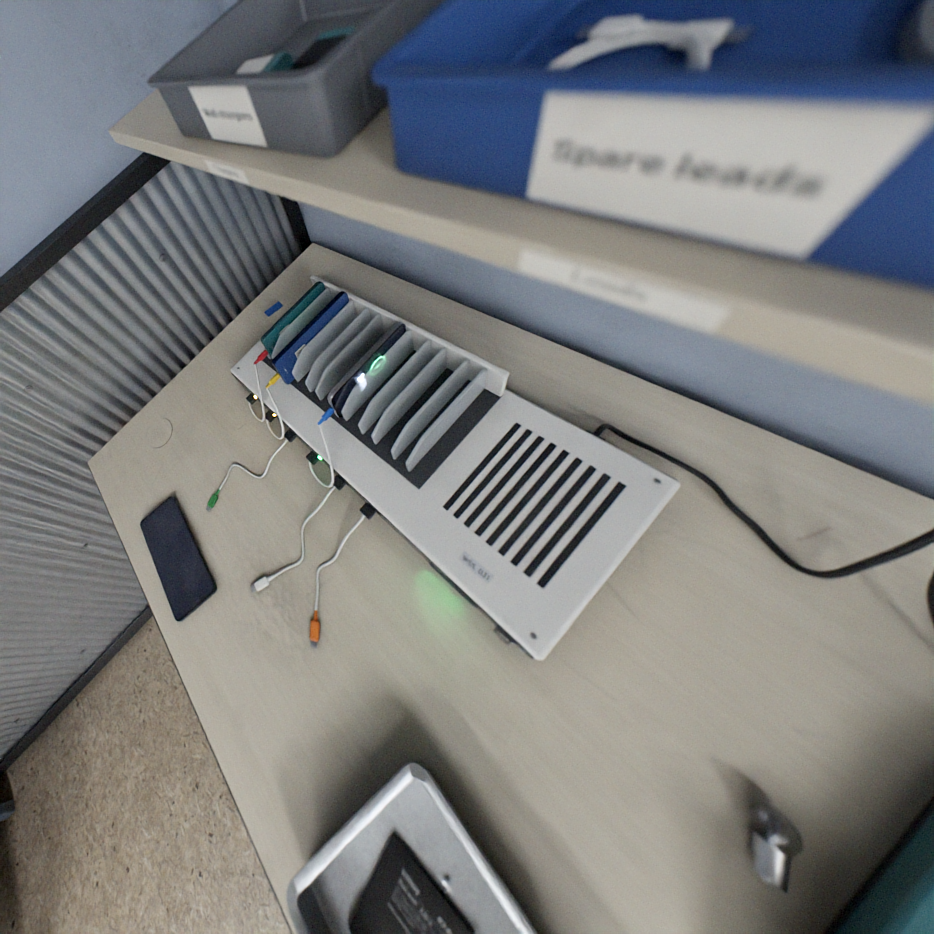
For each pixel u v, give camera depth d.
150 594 0.589
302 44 0.385
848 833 0.277
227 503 0.616
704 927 0.280
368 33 0.218
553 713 0.363
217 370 0.783
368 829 0.370
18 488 0.790
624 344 0.483
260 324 0.802
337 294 0.599
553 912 0.308
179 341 0.858
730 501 0.382
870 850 0.271
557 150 0.147
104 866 1.082
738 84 0.099
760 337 0.123
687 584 0.371
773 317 0.116
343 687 0.436
